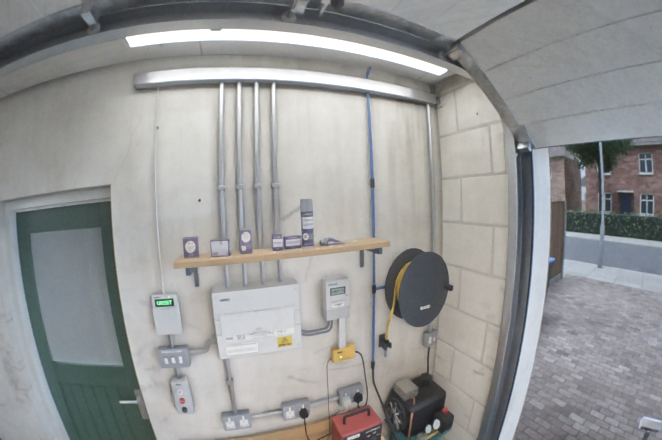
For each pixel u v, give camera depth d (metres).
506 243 1.073
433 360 1.566
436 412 1.226
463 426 1.267
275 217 1.156
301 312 1.243
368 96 1.277
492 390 1.000
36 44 0.358
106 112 0.887
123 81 0.903
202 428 1.093
